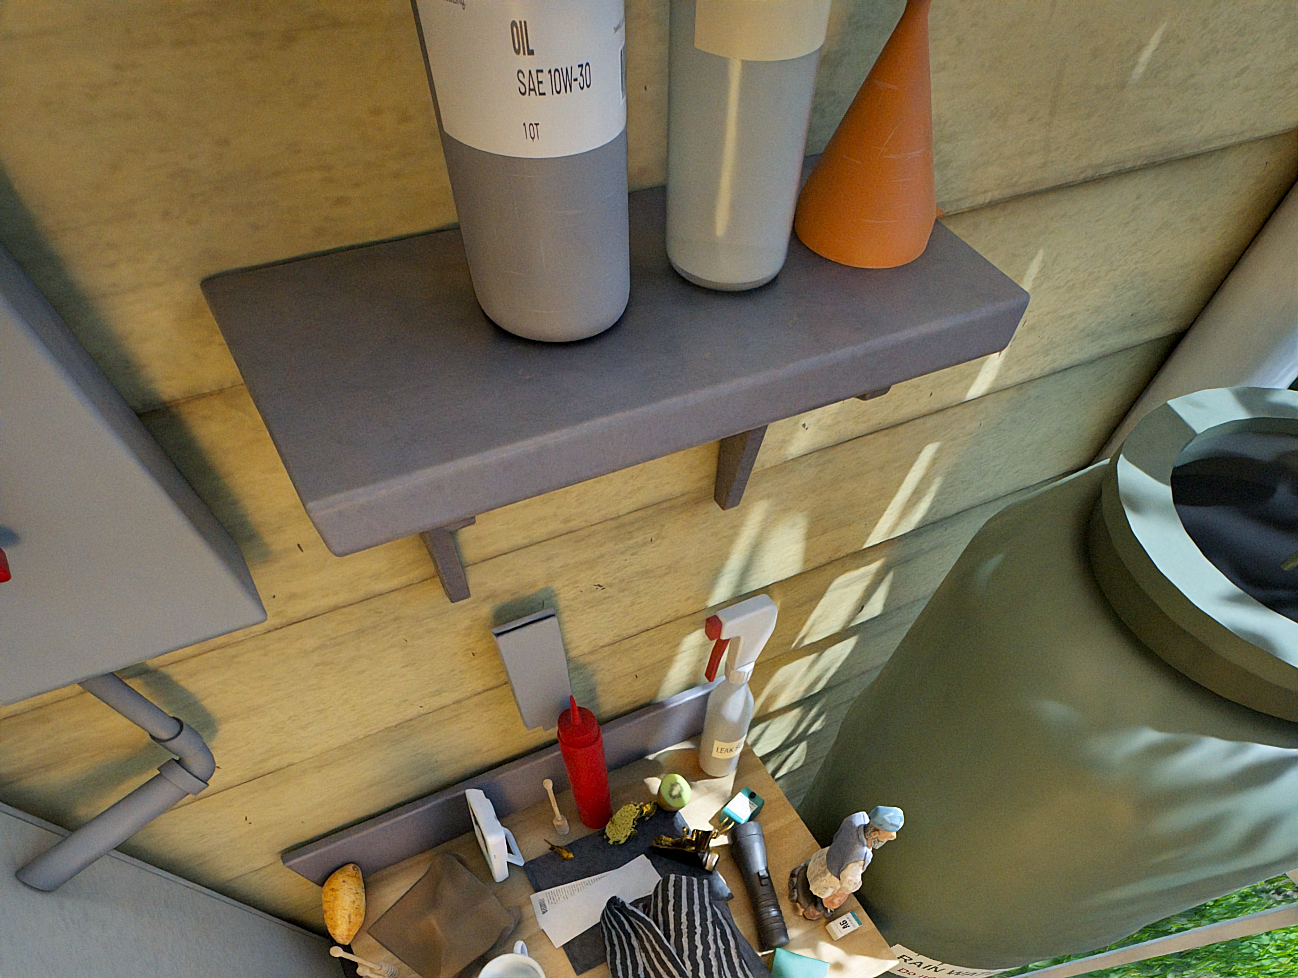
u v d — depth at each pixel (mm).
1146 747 346
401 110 208
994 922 534
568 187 173
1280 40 332
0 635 239
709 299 226
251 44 184
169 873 468
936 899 553
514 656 421
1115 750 354
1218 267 463
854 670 784
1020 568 387
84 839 343
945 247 247
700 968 506
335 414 193
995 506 613
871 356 226
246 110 194
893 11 247
